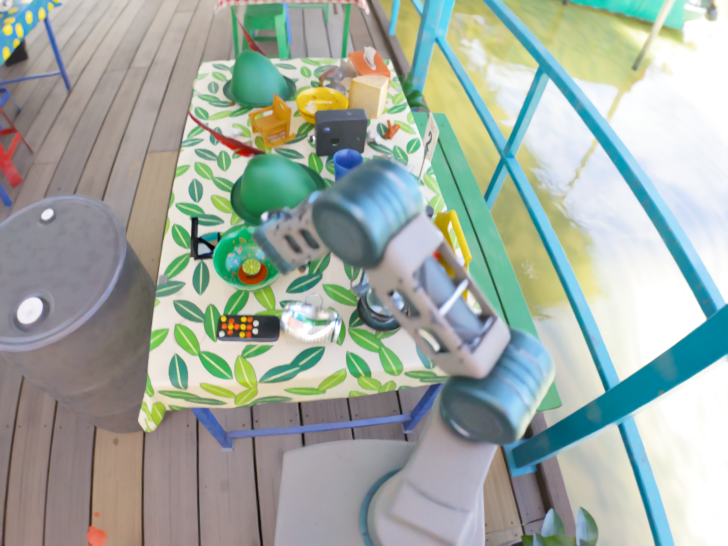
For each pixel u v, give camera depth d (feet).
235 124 4.093
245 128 4.068
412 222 1.478
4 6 5.622
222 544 3.935
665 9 13.604
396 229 1.434
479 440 1.730
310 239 1.781
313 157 3.912
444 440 1.809
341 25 10.898
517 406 1.473
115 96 8.202
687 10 20.970
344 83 4.721
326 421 4.899
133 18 10.505
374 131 4.240
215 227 3.318
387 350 2.876
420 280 1.504
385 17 11.163
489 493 4.561
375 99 4.159
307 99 4.233
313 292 3.077
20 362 2.759
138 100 8.111
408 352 2.884
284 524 1.747
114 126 7.564
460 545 1.552
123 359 3.361
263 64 4.166
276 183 3.217
